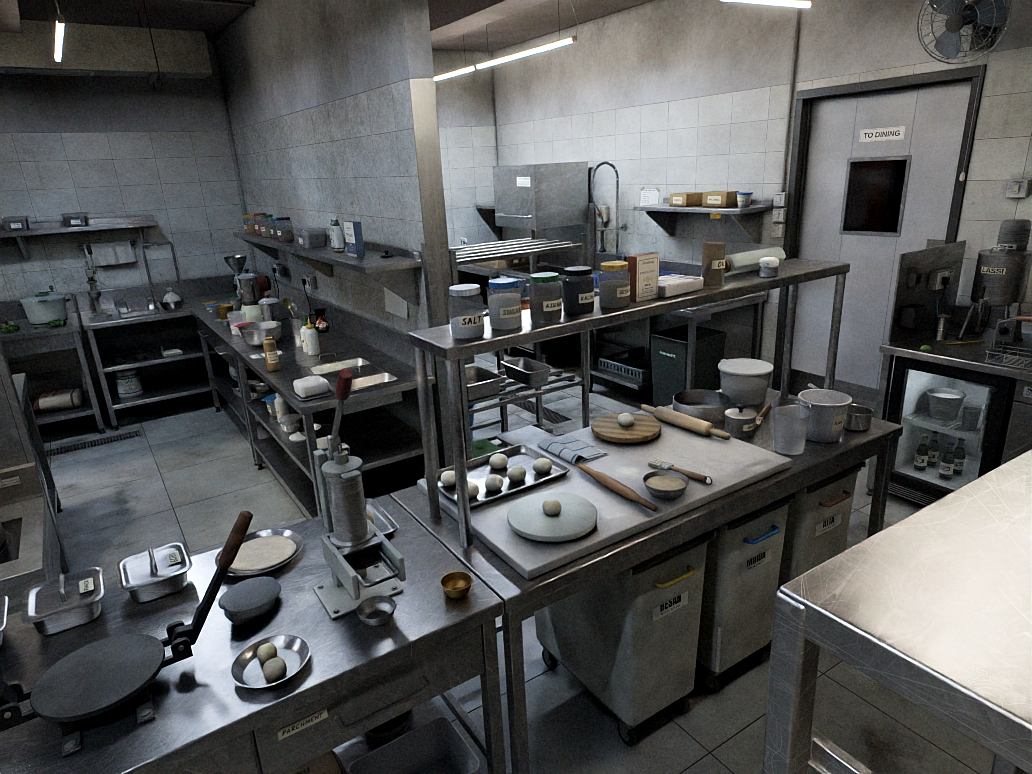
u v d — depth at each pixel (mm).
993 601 452
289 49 4134
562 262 6562
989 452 3185
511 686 1730
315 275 4721
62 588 1596
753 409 2703
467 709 2412
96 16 4721
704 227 5115
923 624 433
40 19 4759
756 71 4485
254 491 4158
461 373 3438
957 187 3644
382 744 2042
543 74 6318
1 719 1269
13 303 5285
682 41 4928
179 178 5701
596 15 5466
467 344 1674
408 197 3197
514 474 2107
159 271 5787
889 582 475
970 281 3694
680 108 5068
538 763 2185
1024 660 401
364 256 3461
